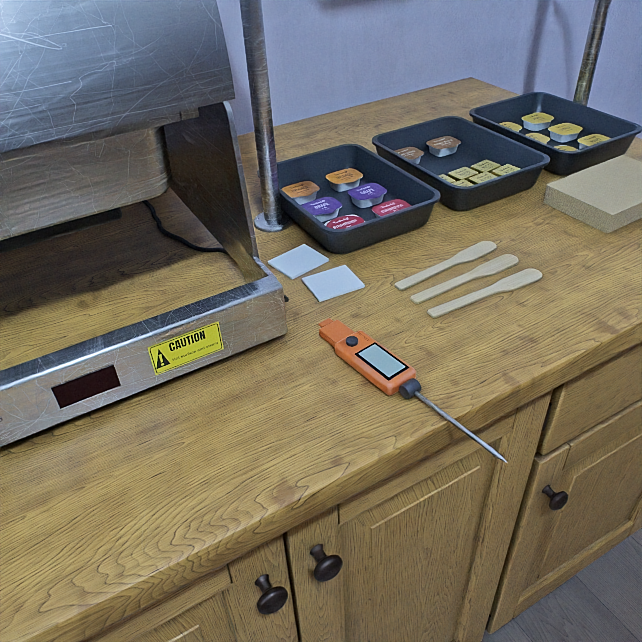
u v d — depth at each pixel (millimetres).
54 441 547
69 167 533
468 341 630
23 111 429
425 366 603
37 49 420
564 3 1362
